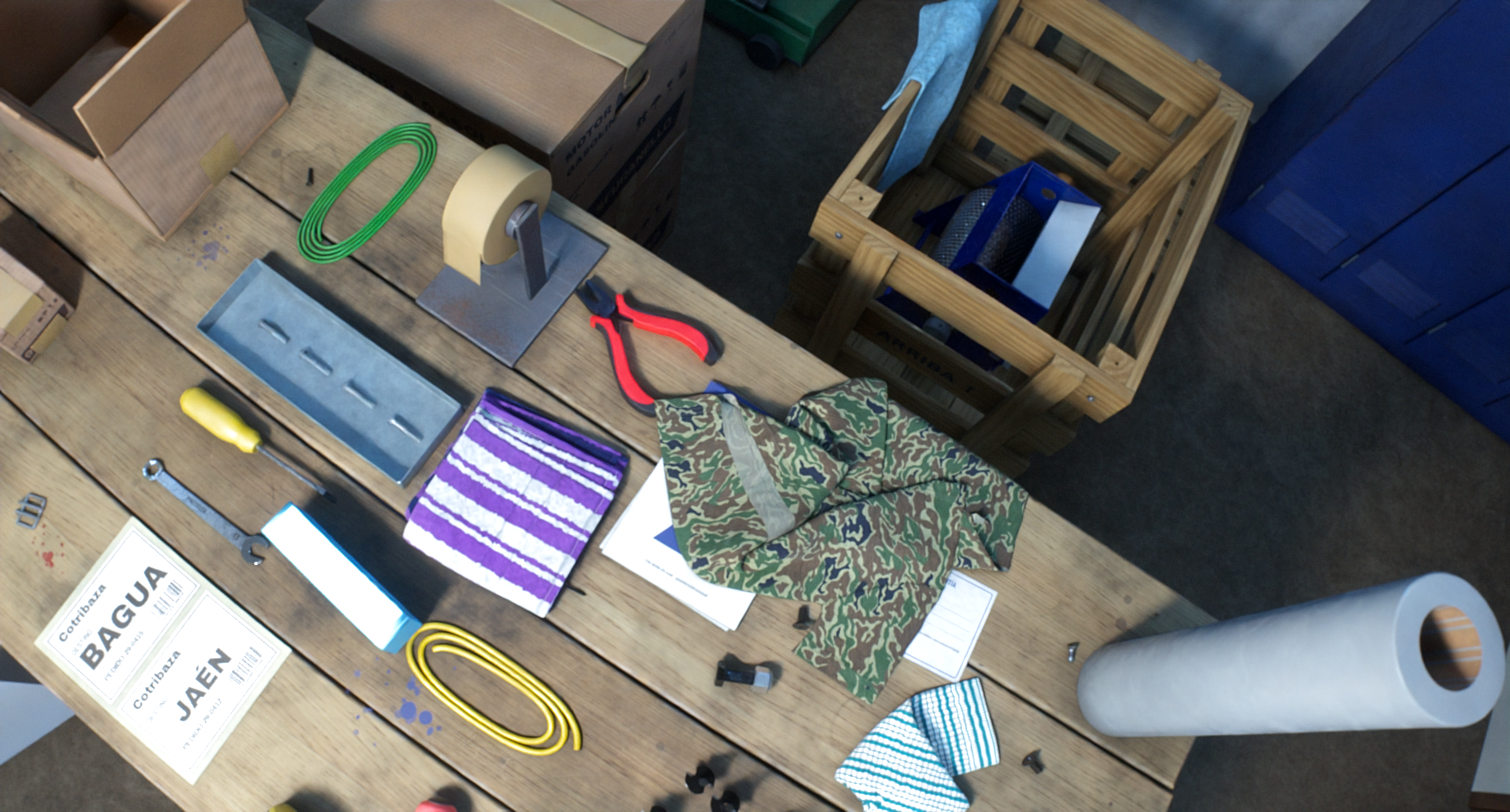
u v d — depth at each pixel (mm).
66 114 996
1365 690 521
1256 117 2343
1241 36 2175
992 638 925
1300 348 2121
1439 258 1803
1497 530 2020
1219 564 1899
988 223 1652
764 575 912
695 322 1007
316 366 930
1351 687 533
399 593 873
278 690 825
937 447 987
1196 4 2183
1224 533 1925
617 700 864
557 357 975
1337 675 544
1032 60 1638
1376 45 1681
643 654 882
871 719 884
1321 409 2069
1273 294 2165
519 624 877
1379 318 2047
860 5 2309
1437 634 538
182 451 890
